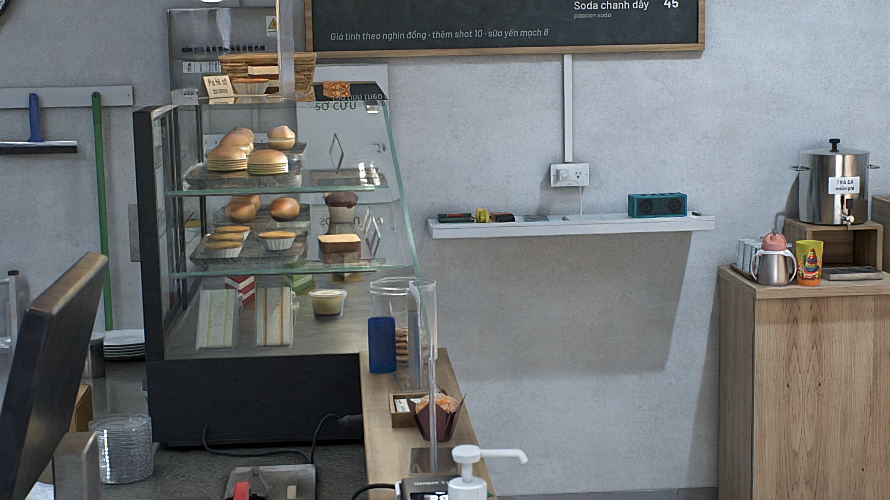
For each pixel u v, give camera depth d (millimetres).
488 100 4569
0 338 4511
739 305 4485
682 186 4658
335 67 4379
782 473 4407
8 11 4418
